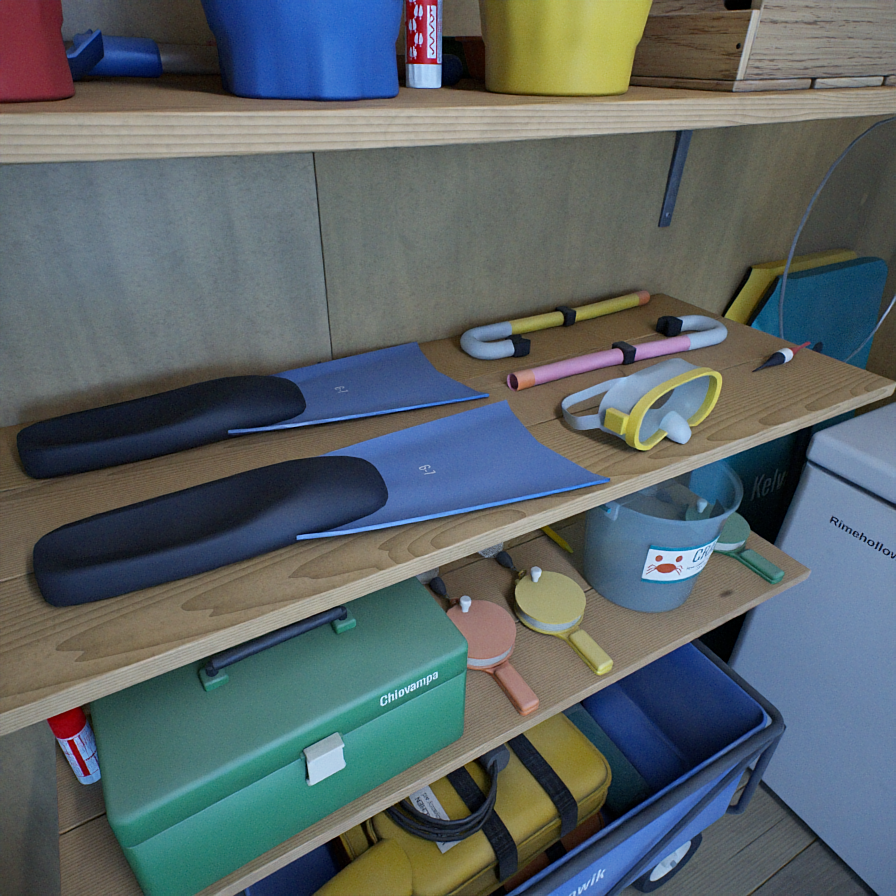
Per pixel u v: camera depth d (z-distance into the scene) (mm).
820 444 1065
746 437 720
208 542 501
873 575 1050
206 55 490
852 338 1349
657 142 979
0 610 484
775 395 808
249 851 638
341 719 617
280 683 635
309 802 654
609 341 952
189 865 597
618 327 1001
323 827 679
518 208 910
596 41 433
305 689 630
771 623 1256
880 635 1068
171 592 501
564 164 914
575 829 1032
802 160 1167
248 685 633
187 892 614
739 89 506
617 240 1035
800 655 1217
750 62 498
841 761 1202
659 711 1256
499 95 456
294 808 645
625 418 652
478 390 808
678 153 999
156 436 644
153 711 608
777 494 1467
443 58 545
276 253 769
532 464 654
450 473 635
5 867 1027
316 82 371
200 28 629
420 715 690
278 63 367
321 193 761
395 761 707
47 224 643
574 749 1028
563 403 759
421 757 734
